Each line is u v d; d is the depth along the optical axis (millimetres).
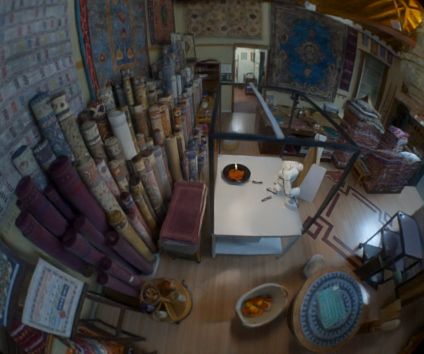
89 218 1083
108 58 1551
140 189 1645
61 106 930
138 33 1972
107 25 1264
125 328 1282
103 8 1039
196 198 1967
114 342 909
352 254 1797
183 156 2576
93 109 1246
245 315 1467
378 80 3305
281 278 1784
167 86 2359
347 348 689
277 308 1346
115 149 1417
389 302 874
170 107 2404
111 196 1305
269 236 1497
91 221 1110
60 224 893
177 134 2363
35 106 690
